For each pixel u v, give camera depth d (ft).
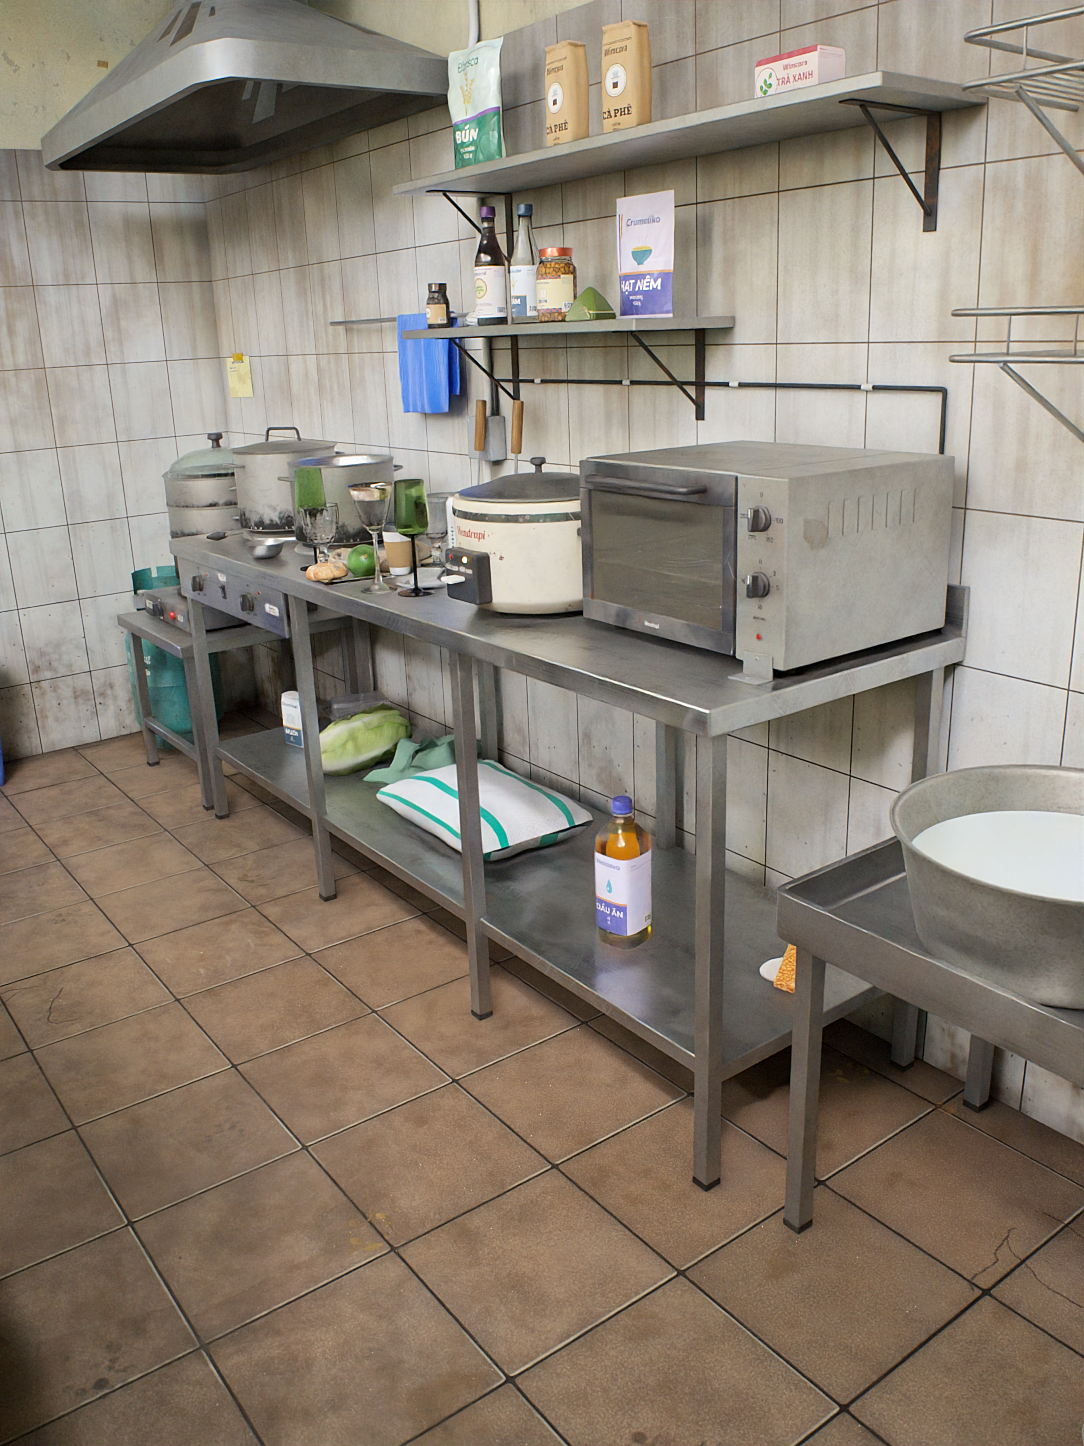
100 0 11.566
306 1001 7.903
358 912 9.112
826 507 5.302
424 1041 7.402
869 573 5.592
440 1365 5.012
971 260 5.624
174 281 12.654
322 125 10.245
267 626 8.935
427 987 8.023
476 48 7.726
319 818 9.091
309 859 10.079
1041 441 5.543
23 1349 5.130
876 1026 7.232
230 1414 4.795
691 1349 5.044
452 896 7.714
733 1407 4.749
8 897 9.562
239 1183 6.179
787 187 6.408
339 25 8.618
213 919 9.099
